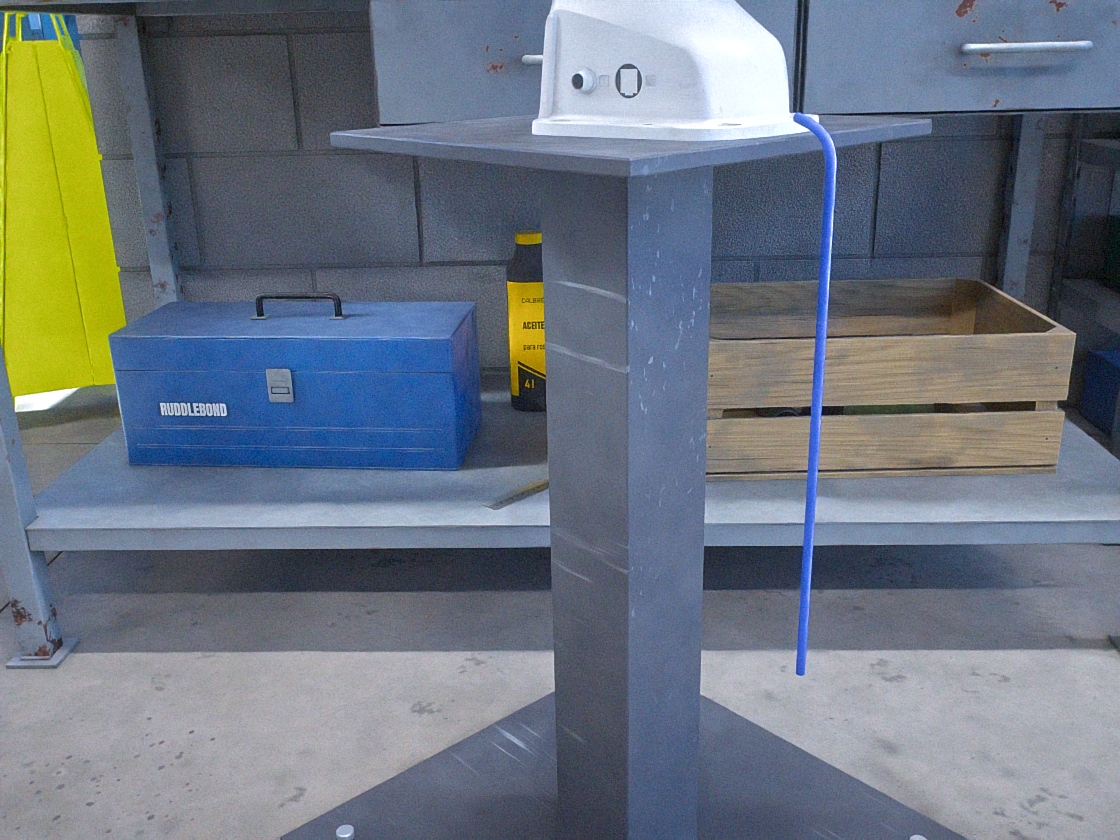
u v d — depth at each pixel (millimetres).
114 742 1297
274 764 1250
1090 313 1770
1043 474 1489
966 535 1362
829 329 1783
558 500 960
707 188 865
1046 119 1823
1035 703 1325
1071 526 1353
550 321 908
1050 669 1394
